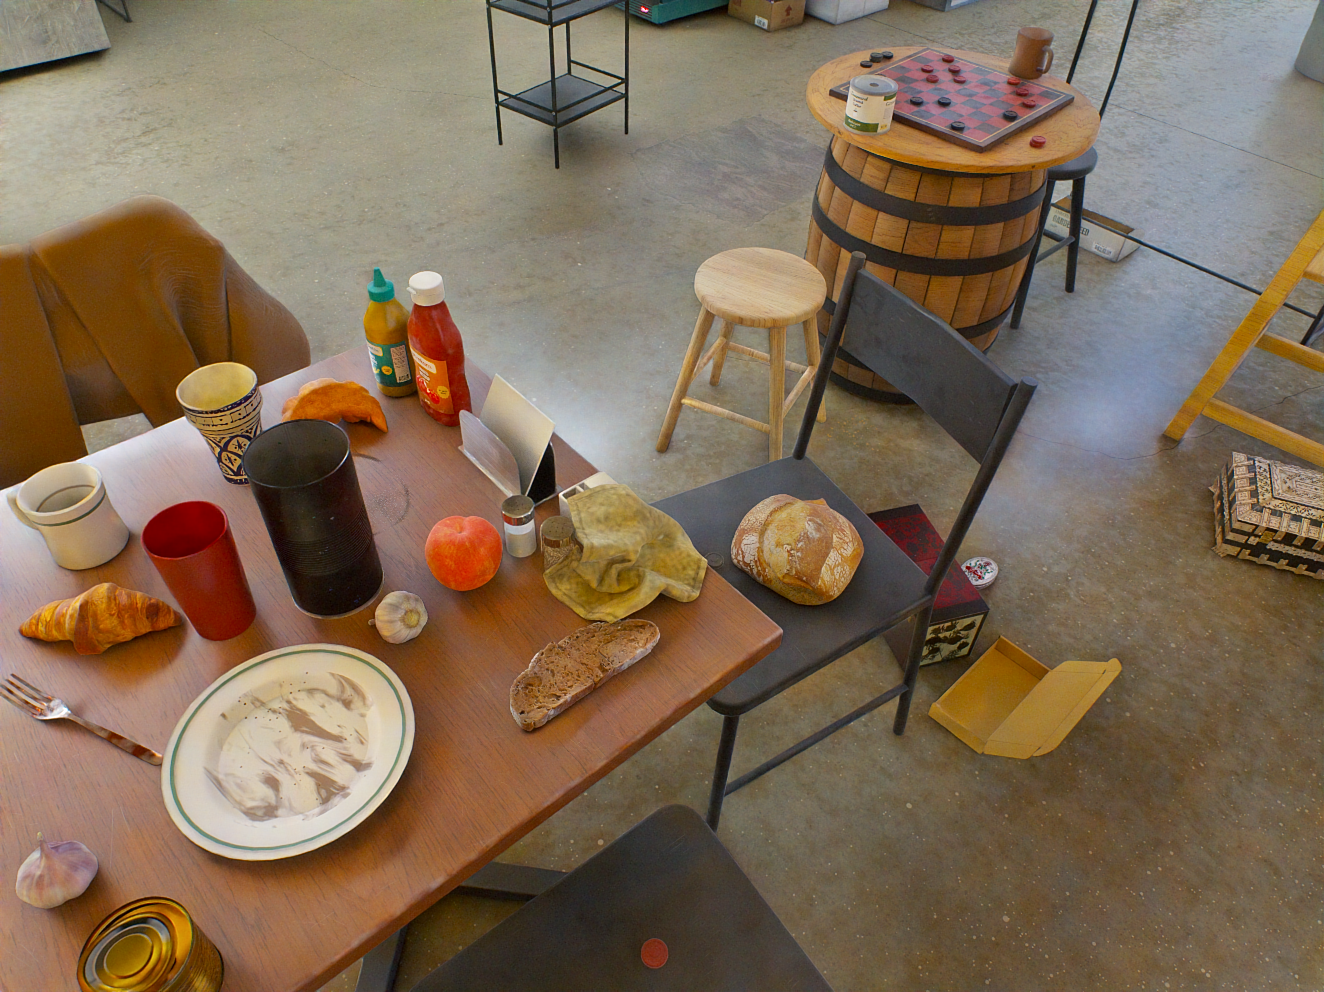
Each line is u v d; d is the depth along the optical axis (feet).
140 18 14.398
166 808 2.867
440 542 3.357
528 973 3.486
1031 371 8.676
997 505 7.416
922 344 4.533
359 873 2.744
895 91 6.494
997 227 7.010
